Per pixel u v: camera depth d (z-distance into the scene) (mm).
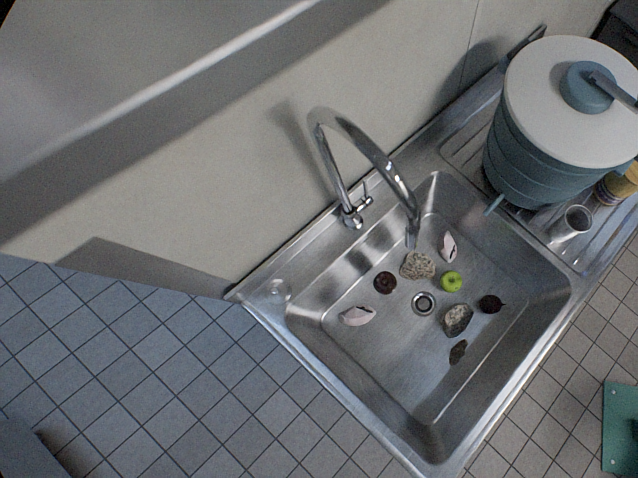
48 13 127
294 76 460
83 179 128
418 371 1043
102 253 425
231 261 658
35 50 122
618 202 967
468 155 977
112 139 126
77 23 128
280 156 553
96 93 121
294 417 1494
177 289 588
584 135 659
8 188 112
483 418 768
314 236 826
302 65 458
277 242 747
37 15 126
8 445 1141
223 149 454
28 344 1446
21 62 120
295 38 154
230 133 445
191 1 138
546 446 1601
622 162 669
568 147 651
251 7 141
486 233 1054
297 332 794
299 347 759
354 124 383
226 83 143
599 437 1647
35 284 1515
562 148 650
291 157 577
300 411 1504
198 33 134
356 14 172
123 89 123
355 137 378
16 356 1428
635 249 1987
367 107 649
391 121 763
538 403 1654
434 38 661
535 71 691
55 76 120
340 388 746
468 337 1094
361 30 497
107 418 1407
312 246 830
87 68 123
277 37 147
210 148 437
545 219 950
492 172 888
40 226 351
